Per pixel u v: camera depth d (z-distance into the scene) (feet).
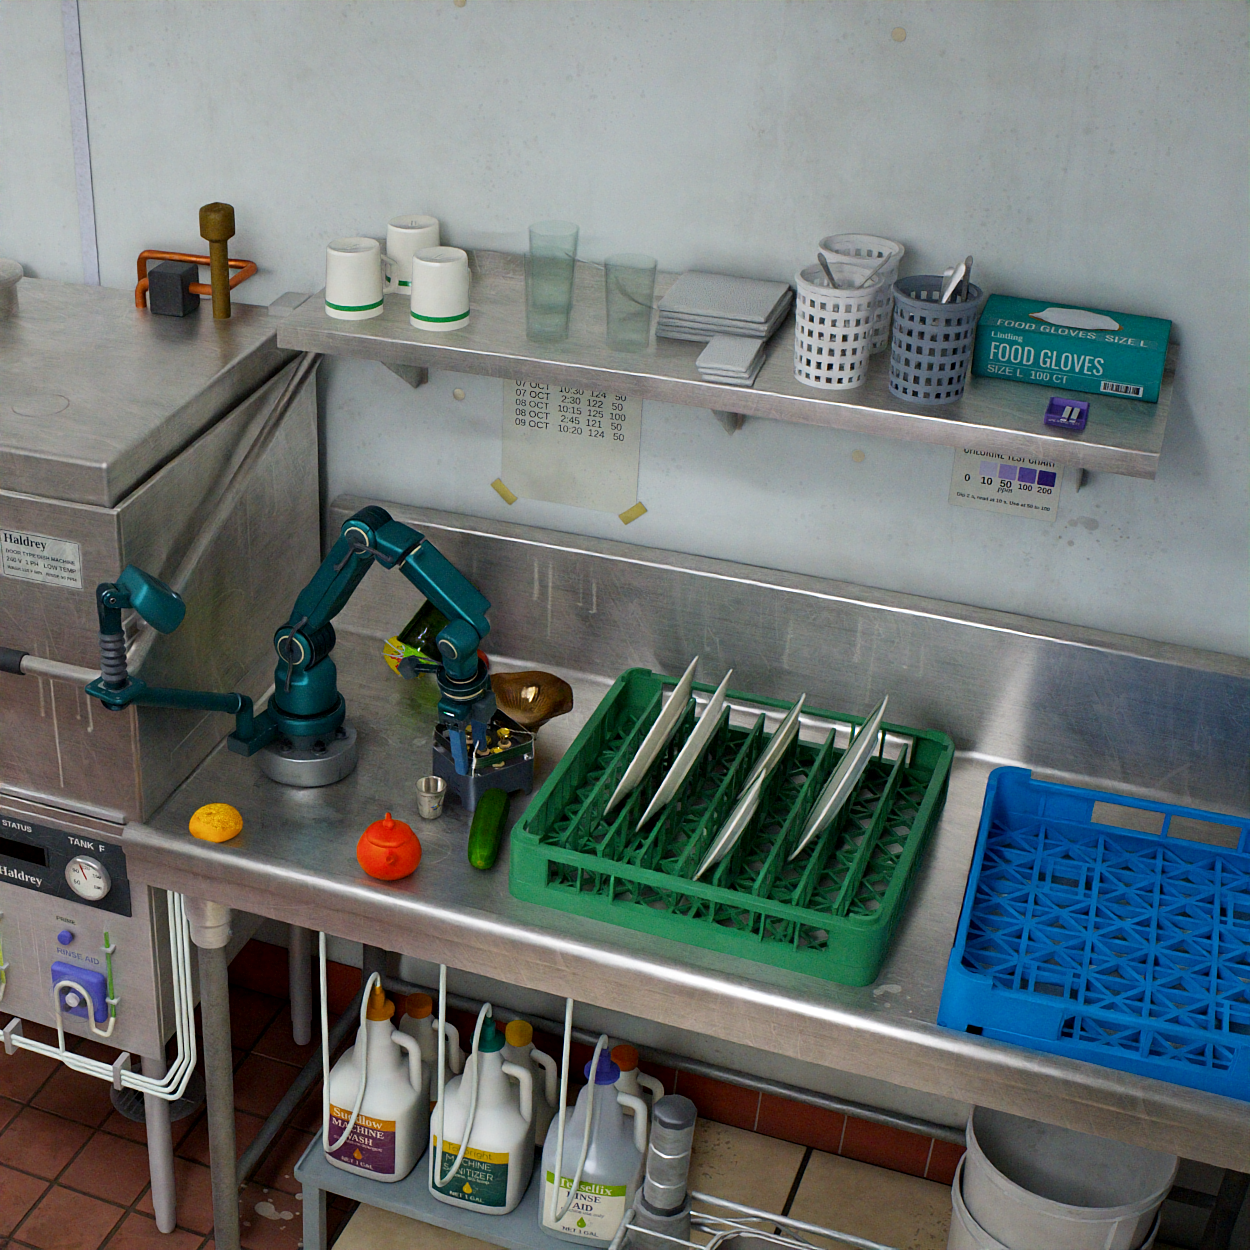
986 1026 7.611
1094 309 8.191
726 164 8.780
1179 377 8.184
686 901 8.652
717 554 9.761
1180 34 7.506
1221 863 8.414
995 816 8.837
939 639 9.197
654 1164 3.888
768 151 8.653
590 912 8.591
